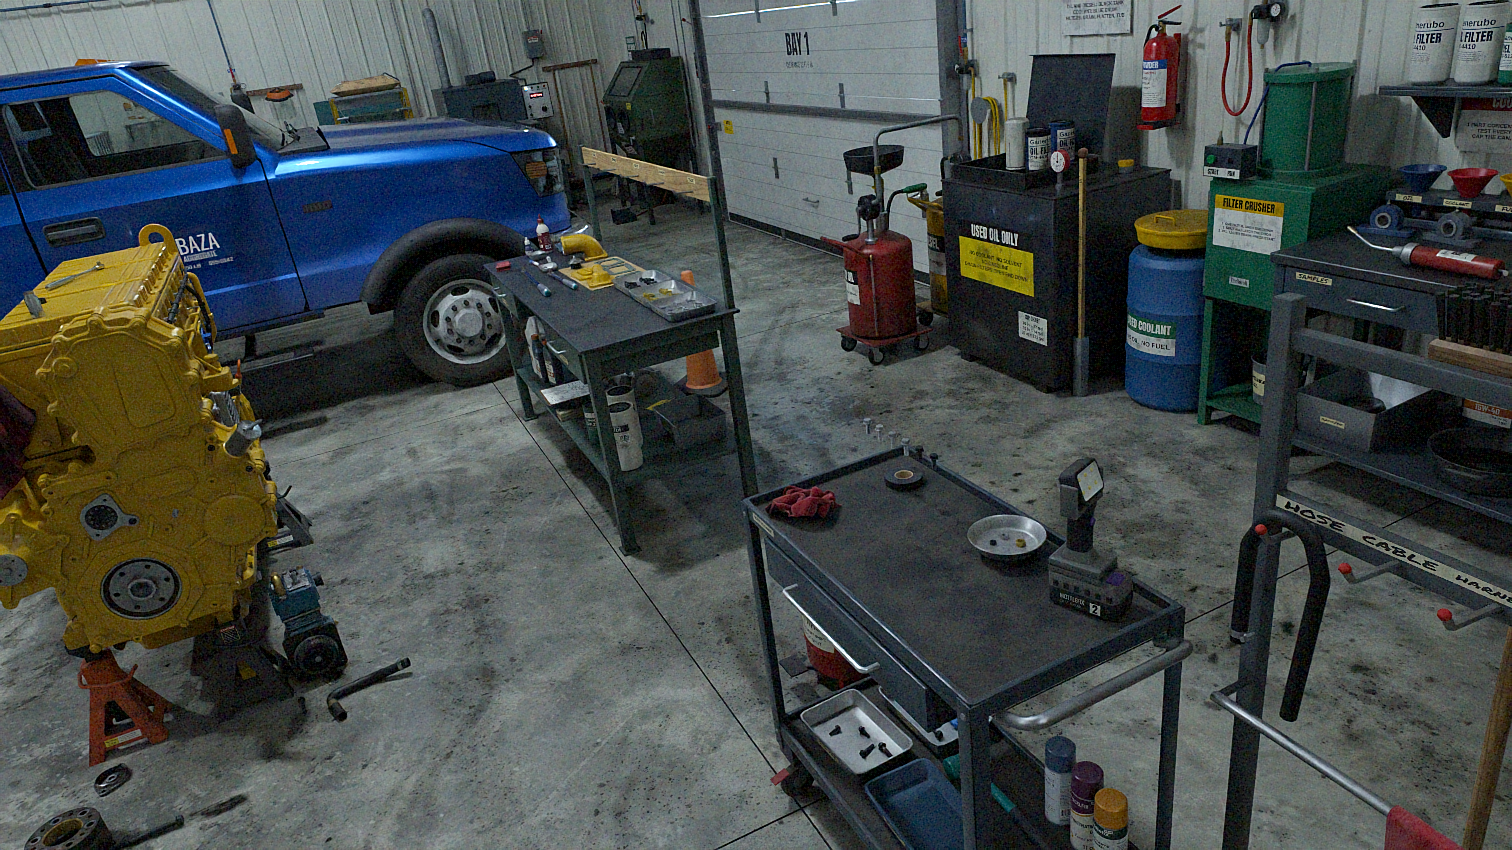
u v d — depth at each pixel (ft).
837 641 6.321
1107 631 5.468
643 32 32.066
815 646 9.479
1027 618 5.669
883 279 16.959
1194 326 13.562
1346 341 4.243
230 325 17.264
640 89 30.191
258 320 17.442
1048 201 14.014
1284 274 11.038
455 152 17.907
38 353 9.064
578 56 36.610
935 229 17.736
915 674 5.465
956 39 18.469
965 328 16.792
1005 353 15.963
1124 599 5.525
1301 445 11.512
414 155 17.625
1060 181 14.344
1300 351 4.425
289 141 18.413
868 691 8.445
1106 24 15.195
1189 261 13.277
